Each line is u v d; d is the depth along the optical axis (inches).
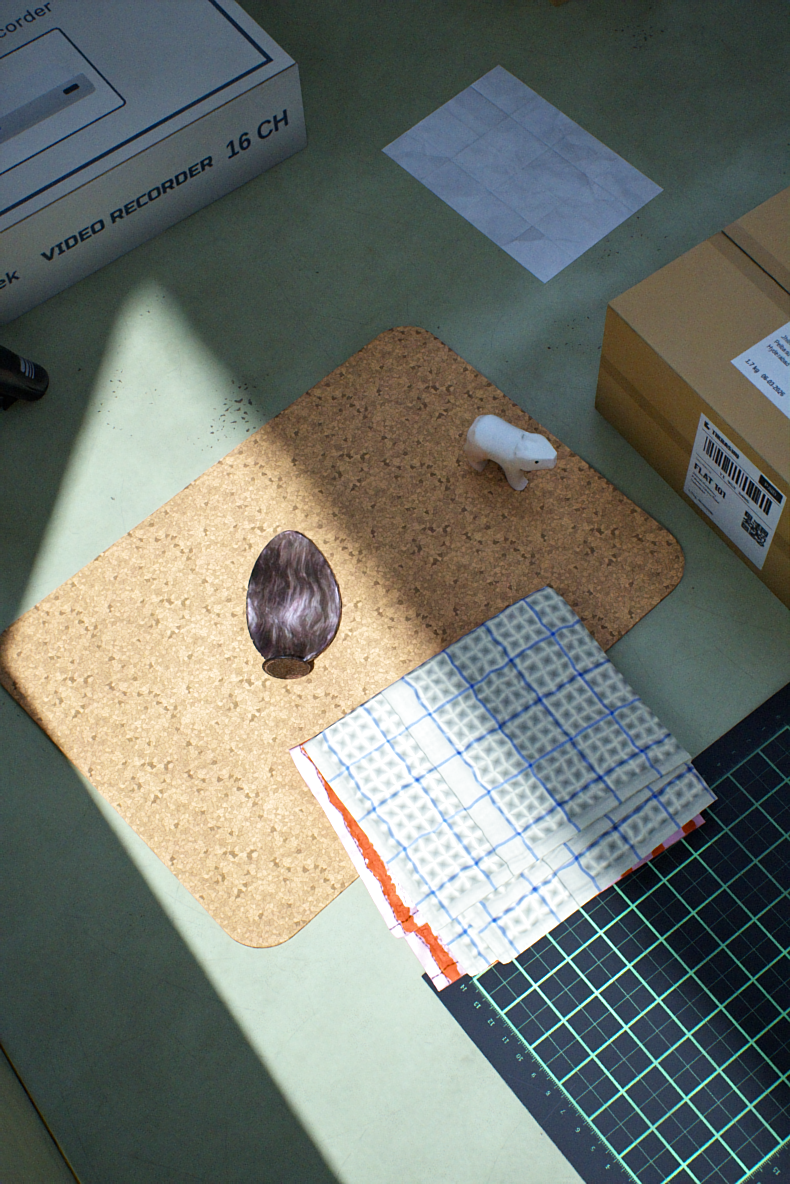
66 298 46.87
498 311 46.05
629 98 49.51
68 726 40.56
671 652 40.99
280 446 44.09
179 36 46.70
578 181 48.08
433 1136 35.86
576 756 38.66
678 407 40.16
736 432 38.40
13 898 38.74
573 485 43.16
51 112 45.56
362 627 41.49
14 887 38.86
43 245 45.05
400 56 50.68
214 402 45.02
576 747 38.76
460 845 37.75
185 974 37.73
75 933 38.28
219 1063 36.77
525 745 38.77
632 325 39.89
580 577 41.90
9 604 42.37
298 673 40.56
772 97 49.29
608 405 43.54
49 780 40.08
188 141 45.62
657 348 39.54
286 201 48.20
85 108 45.58
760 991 36.91
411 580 42.05
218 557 42.59
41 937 38.27
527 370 45.09
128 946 38.09
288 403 44.90
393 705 39.01
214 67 46.09
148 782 39.79
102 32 46.90
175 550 42.74
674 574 41.83
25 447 44.59
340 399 44.71
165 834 39.16
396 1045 36.80
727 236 41.08
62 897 38.70
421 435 44.07
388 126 49.38
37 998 37.62
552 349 45.38
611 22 50.98
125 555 42.73
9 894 38.78
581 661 39.57
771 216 41.26
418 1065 36.58
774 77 49.66
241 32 46.68
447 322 45.94
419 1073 36.50
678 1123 35.67
